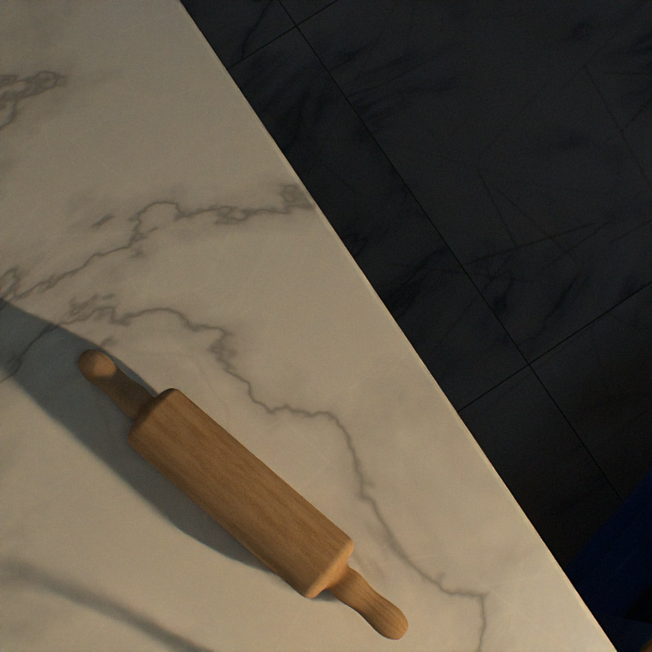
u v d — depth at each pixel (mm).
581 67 1664
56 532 785
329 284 807
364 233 1632
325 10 1679
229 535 784
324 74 1666
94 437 794
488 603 776
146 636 775
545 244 1629
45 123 825
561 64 1665
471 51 1669
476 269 1624
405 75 1664
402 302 1618
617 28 1672
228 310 805
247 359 800
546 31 1672
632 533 1425
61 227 814
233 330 803
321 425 794
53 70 831
